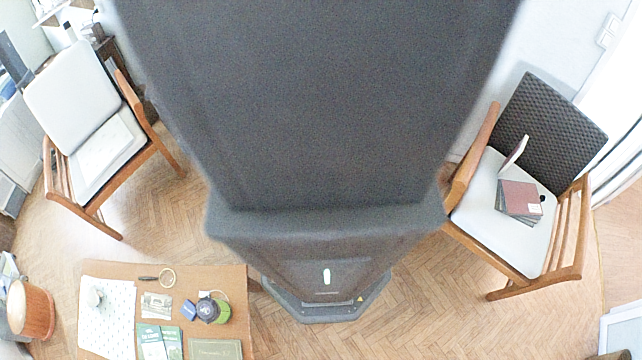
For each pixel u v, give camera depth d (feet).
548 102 2.357
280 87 0.256
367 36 0.212
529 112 2.625
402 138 0.340
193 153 0.336
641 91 2.135
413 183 0.451
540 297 3.128
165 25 0.177
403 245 0.631
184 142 0.314
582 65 2.190
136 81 5.094
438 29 0.203
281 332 3.075
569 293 3.051
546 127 2.531
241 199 0.463
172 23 0.175
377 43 0.218
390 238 0.563
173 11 0.165
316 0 0.180
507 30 0.194
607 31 1.552
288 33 0.205
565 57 2.260
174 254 3.616
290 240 0.505
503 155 3.226
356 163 0.385
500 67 2.870
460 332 3.000
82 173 2.755
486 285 3.390
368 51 0.226
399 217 0.506
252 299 3.328
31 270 2.751
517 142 2.962
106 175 2.917
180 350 1.975
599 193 3.718
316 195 0.464
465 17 0.189
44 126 2.322
